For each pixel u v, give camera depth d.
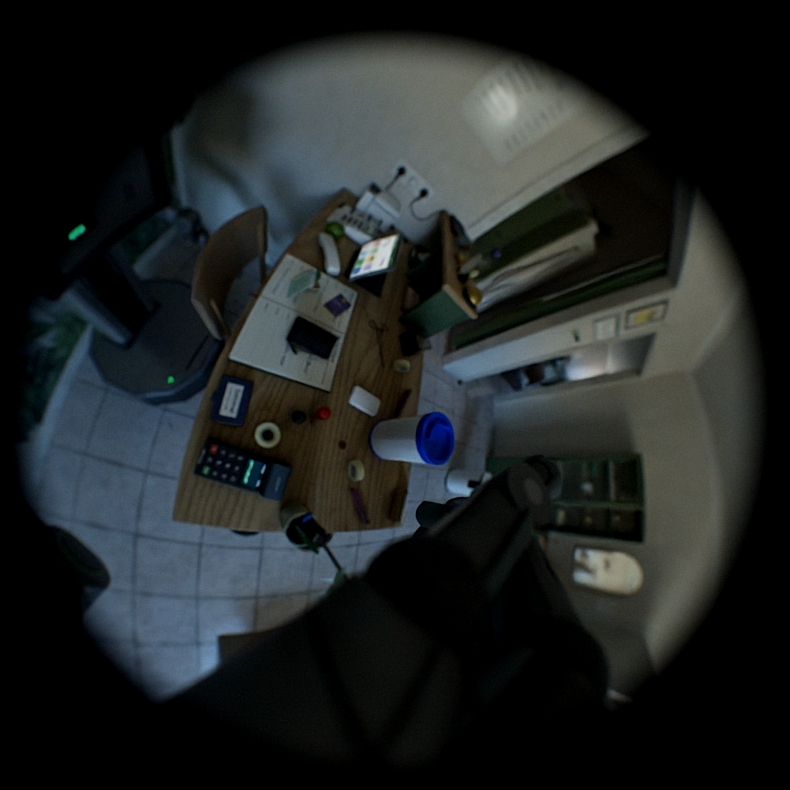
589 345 1.260
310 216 0.776
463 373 2.248
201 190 0.530
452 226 0.656
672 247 0.419
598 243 1.080
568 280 1.323
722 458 0.573
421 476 1.696
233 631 0.600
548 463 0.062
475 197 0.608
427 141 0.428
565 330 1.222
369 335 0.606
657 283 0.615
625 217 0.842
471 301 0.555
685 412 0.962
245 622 0.657
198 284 0.281
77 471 0.340
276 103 0.274
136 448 0.546
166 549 0.541
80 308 0.201
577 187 1.218
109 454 0.455
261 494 0.325
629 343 2.509
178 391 0.578
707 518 0.595
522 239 1.366
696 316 0.562
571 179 1.274
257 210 0.365
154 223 0.484
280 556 0.889
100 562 0.086
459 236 0.662
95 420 0.426
